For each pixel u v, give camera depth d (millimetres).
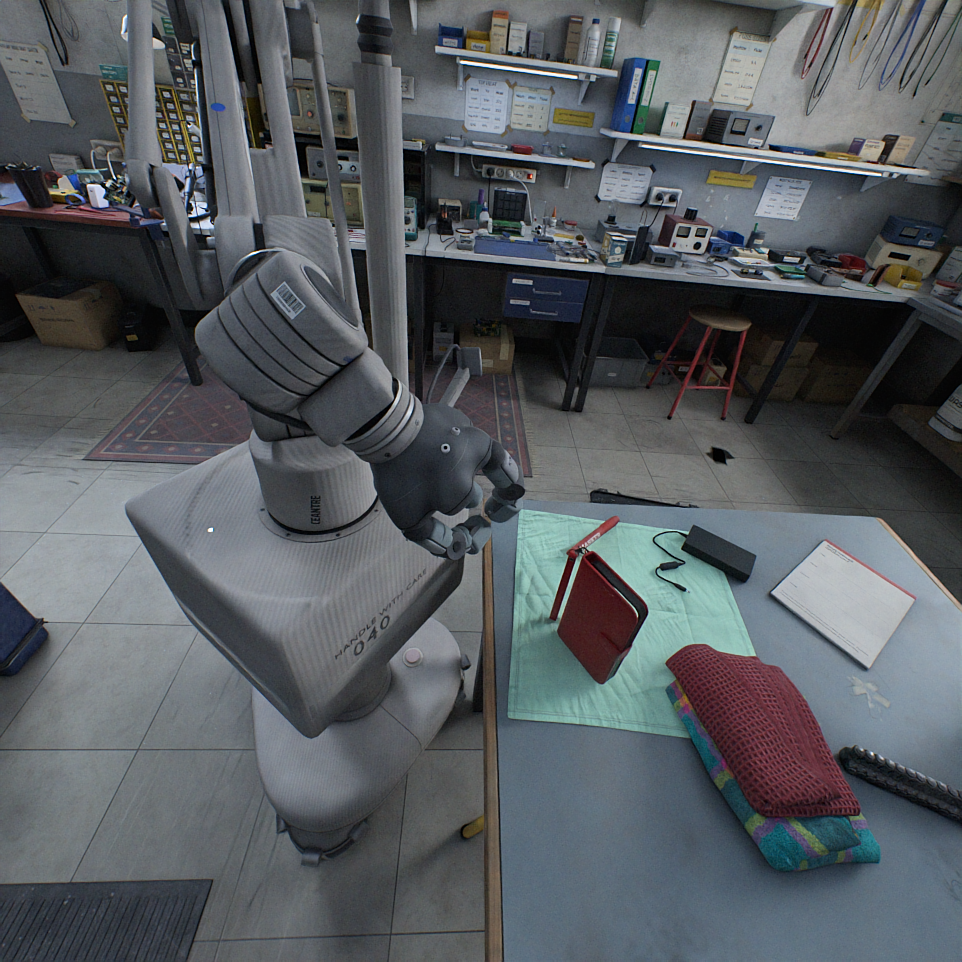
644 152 2337
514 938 411
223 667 1293
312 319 245
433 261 2000
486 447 342
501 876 443
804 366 2754
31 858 958
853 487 2246
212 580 535
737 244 2538
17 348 2447
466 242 1993
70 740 1124
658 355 2769
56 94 2113
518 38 2016
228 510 618
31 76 2071
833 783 499
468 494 327
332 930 922
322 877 981
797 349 2672
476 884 997
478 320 2660
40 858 959
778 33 2017
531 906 428
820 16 2037
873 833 501
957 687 646
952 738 589
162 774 1090
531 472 2079
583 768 521
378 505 649
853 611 722
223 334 245
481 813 1094
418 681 1061
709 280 2059
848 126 2297
